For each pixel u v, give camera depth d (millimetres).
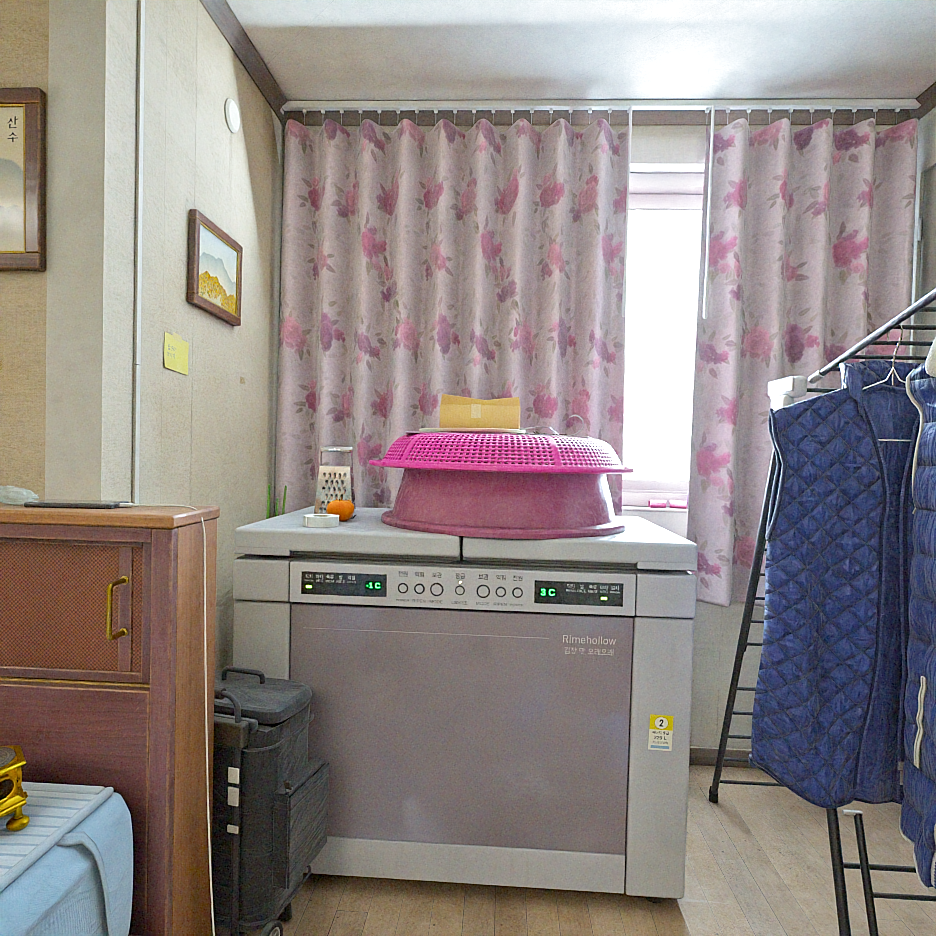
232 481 1997
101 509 1144
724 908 1590
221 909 1338
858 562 1238
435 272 2238
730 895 1638
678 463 2447
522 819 1586
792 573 1252
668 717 1551
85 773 1109
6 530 1105
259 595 1595
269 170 2230
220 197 1857
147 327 1498
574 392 2287
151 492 1535
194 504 1753
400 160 2231
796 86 2100
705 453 2248
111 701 1103
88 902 941
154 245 1518
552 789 1580
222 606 1950
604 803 1574
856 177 2165
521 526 1571
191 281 1676
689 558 1534
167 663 1095
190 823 1186
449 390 2286
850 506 1241
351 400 2323
